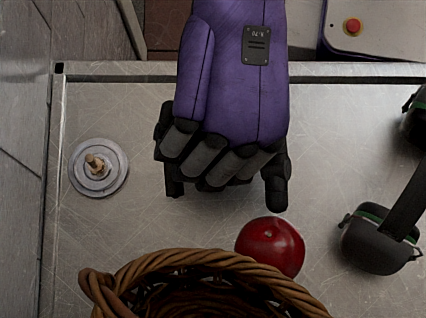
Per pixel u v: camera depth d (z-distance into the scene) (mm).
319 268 957
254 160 824
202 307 943
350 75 1000
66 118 1004
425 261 956
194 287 914
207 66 752
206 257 819
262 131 777
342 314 944
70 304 953
